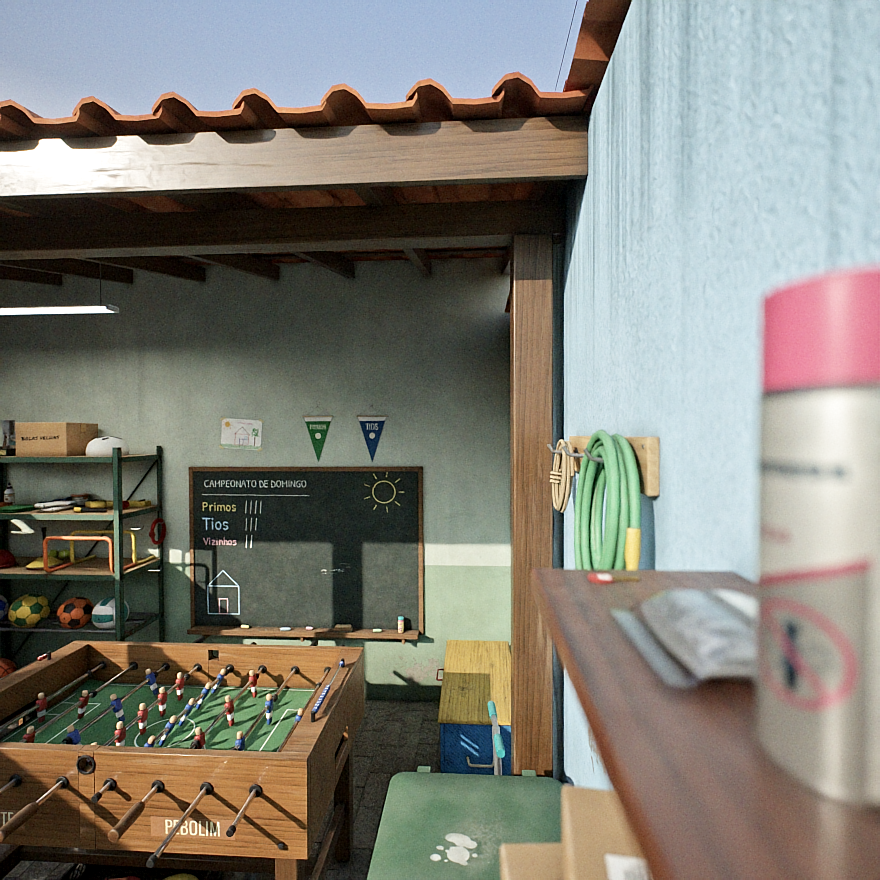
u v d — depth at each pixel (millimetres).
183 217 1540
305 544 3409
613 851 397
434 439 3349
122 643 2235
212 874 2050
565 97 1125
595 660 323
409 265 3337
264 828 1442
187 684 2211
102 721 1932
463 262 3314
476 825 1155
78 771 1475
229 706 1874
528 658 1479
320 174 1227
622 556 734
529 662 1479
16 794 1489
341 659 1996
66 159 1267
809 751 204
